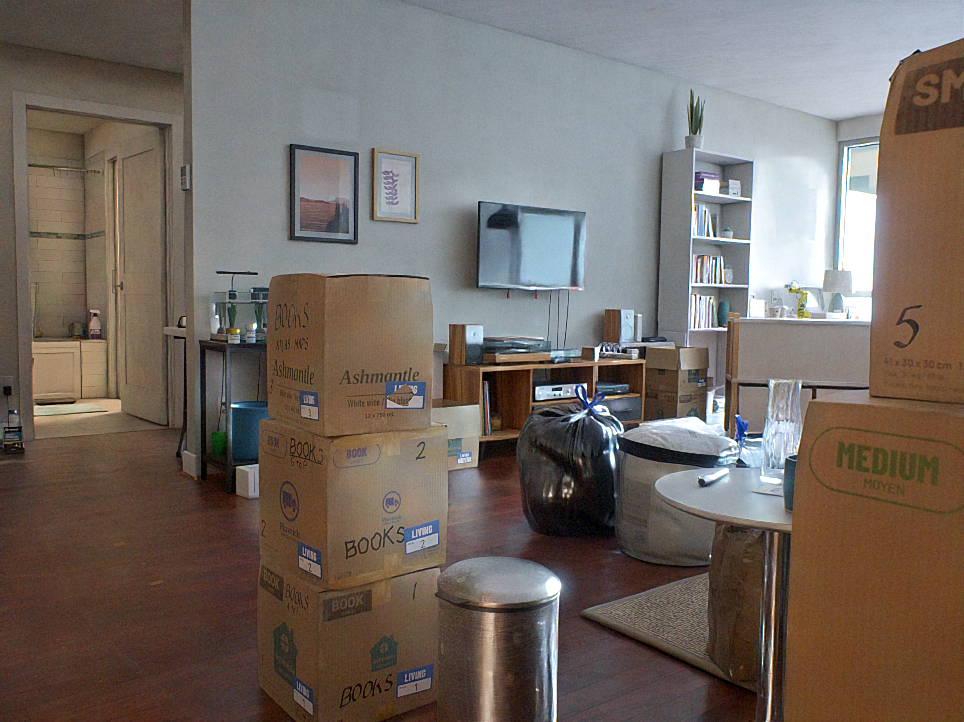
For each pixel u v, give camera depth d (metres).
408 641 1.829
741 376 5.528
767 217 6.976
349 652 1.739
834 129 7.524
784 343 5.462
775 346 5.474
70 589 2.566
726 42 5.308
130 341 6.167
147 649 2.143
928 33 5.070
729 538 1.991
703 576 2.725
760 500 1.487
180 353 5.631
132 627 2.282
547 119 5.399
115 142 6.845
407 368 1.766
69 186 7.657
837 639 0.752
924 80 0.735
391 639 1.801
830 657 0.758
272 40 4.224
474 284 5.122
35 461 4.489
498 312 5.254
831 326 5.400
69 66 5.111
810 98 6.724
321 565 1.695
